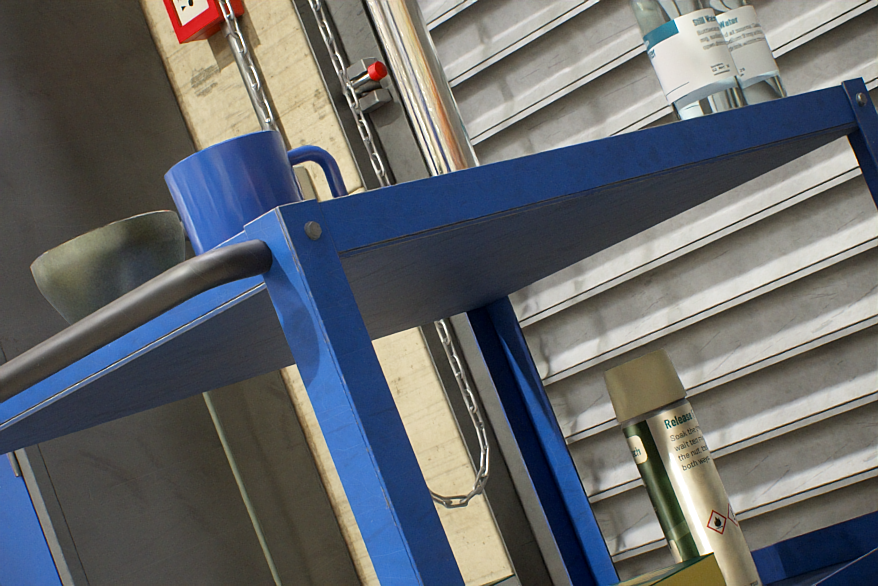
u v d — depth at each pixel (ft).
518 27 8.253
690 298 7.953
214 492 8.586
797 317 7.661
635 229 6.298
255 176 4.275
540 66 8.222
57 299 4.853
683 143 5.177
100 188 8.713
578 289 8.272
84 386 4.606
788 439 7.764
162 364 4.793
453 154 5.171
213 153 4.268
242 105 8.957
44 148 8.575
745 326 7.816
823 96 5.734
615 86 8.003
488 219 4.546
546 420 6.873
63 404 4.800
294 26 8.670
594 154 4.901
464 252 4.990
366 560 8.964
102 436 8.281
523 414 6.906
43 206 8.468
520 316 8.492
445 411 8.508
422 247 4.537
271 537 8.719
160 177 8.971
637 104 7.951
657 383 5.845
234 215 4.258
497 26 8.327
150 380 5.041
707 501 5.814
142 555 8.221
